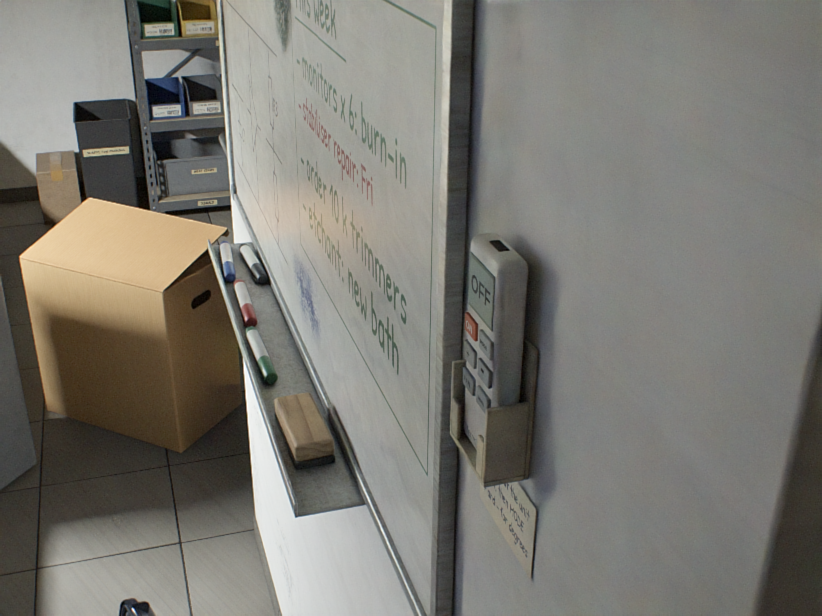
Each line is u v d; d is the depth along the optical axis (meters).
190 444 2.762
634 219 0.436
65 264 2.647
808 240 0.325
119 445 2.766
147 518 2.474
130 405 2.745
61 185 4.248
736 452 0.381
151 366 2.641
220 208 4.494
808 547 0.374
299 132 1.133
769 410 0.358
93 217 2.818
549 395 0.552
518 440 0.580
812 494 0.361
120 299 2.589
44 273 2.682
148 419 2.734
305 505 1.005
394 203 0.778
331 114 0.958
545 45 0.500
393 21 0.718
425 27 0.649
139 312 2.577
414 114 0.697
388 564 1.011
